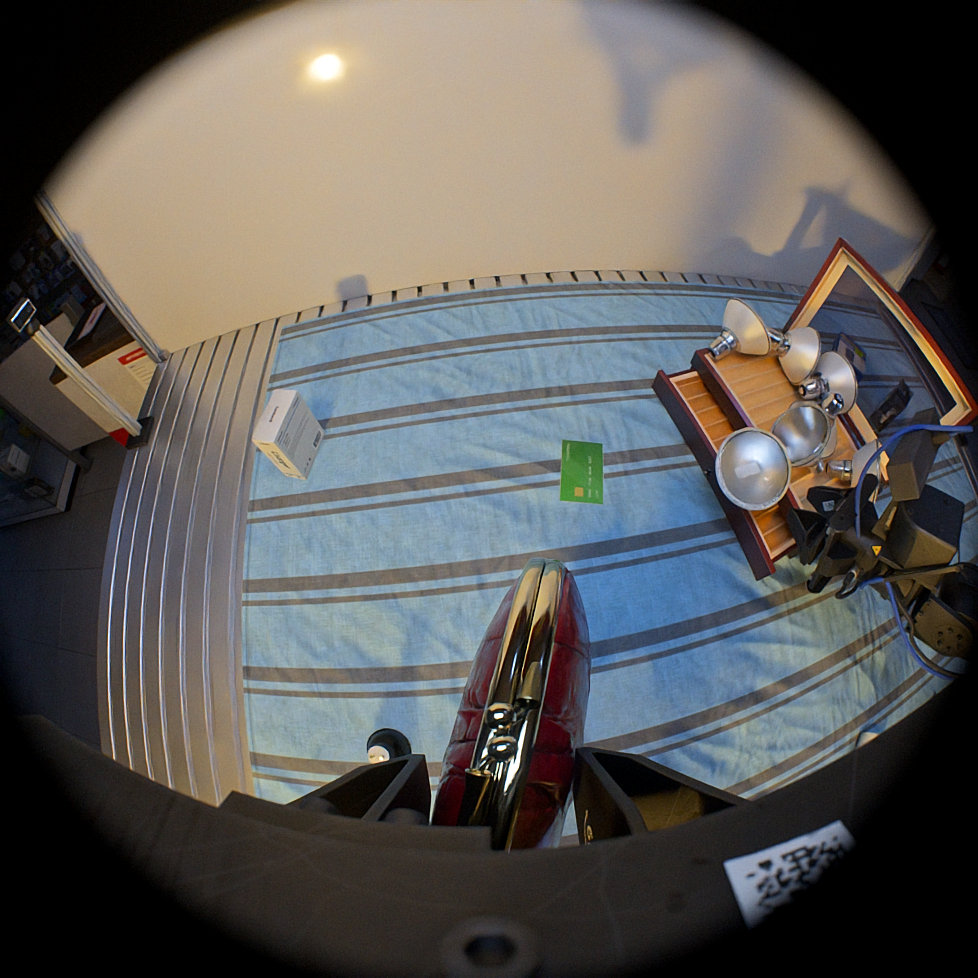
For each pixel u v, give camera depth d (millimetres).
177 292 563
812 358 415
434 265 646
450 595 451
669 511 475
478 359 594
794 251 591
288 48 255
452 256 633
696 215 554
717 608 418
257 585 466
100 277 454
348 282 649
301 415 486
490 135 434
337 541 486
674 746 354
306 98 333
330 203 501
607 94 366
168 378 652
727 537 454
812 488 343
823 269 390
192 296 583
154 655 423
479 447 529
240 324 677
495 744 52
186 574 483
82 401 770
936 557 165
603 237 612
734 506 442
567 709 76
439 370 589
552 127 423
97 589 1362
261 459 546
